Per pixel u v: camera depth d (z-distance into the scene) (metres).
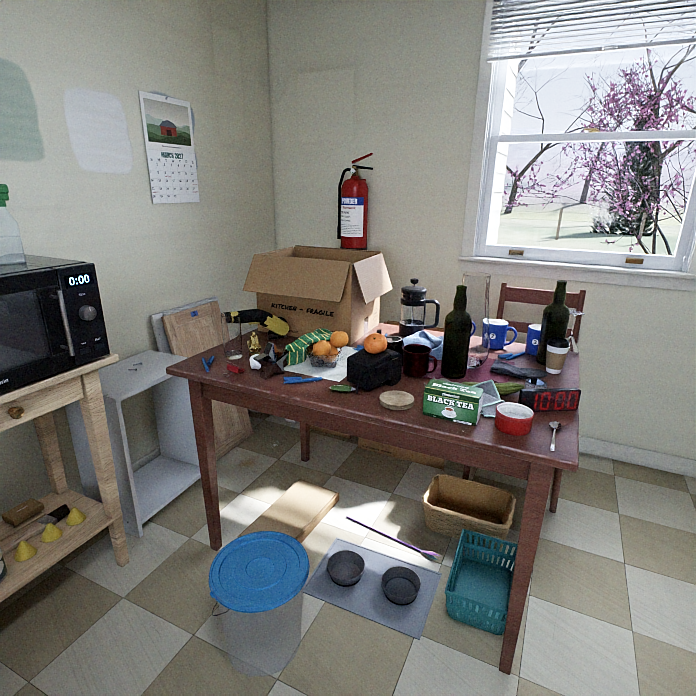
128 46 1.760
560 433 1.103
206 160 2.214
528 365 1.524
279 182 2.706
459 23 2.074
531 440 1.071
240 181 2.458
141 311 2.009
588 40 1.852
